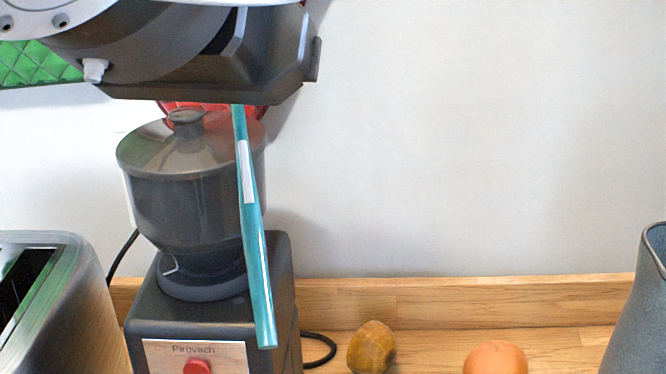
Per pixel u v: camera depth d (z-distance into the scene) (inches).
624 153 31.06
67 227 34.42
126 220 34.03
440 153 31.63
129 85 14.89
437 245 33.59
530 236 33.11
